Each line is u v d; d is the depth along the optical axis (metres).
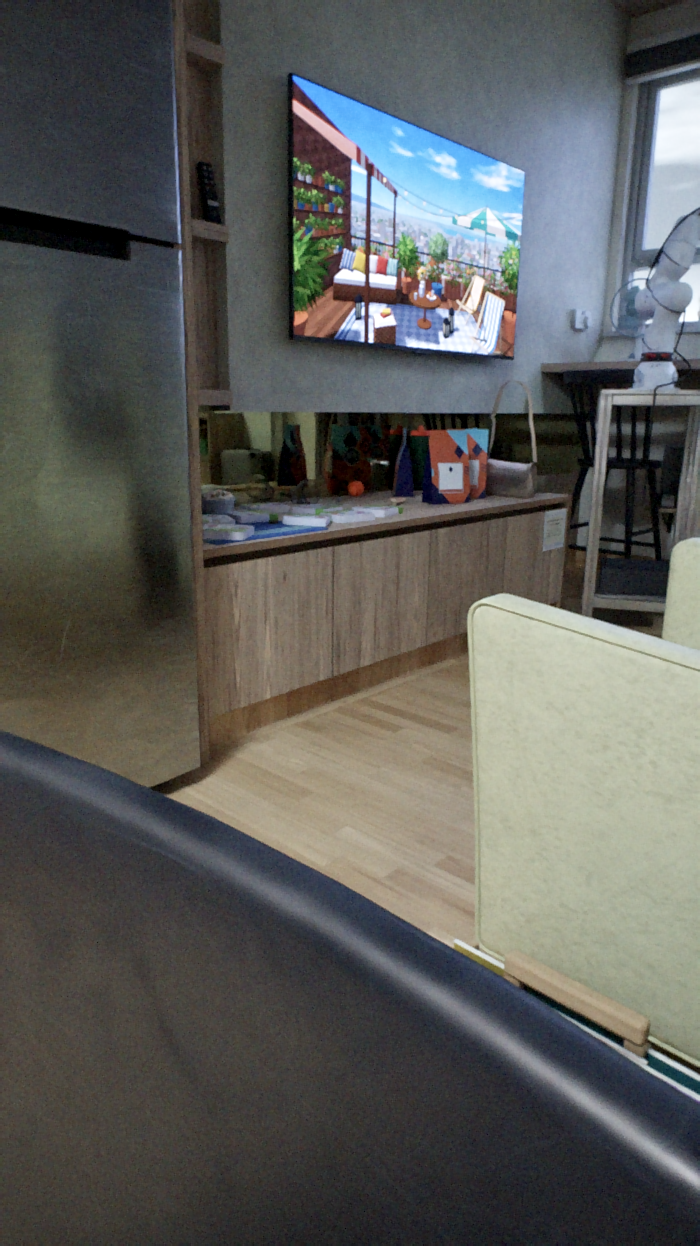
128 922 0.164
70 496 1.488
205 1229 0.155
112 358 1.501
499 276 3.291
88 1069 0.177
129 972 0.165
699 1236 0.086
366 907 0.133
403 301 2.887
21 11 1.276
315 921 0.131
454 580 2.648
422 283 2.946
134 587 1.628
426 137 2.820
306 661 2.190
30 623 1.474
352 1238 0.127
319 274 2.569
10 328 1.352
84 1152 0.181
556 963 1.008
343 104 2.514
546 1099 0.100
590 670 0.896
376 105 2.705
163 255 1.543
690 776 0.842
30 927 0.186
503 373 3.557
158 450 1.613
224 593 1.932
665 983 0.907
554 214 3.626
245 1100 0.144
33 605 1.472
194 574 1.850
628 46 3.773
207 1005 0.150
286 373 2.628
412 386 3.112
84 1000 0.176
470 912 1.408
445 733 2.180
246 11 2.274
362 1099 0.124
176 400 1.625
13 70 1.283
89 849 0.170
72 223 1.440
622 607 3.136
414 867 1.543
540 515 2.990
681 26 3.664
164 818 0.161
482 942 1.092
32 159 1.329
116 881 0.166
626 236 4.049
